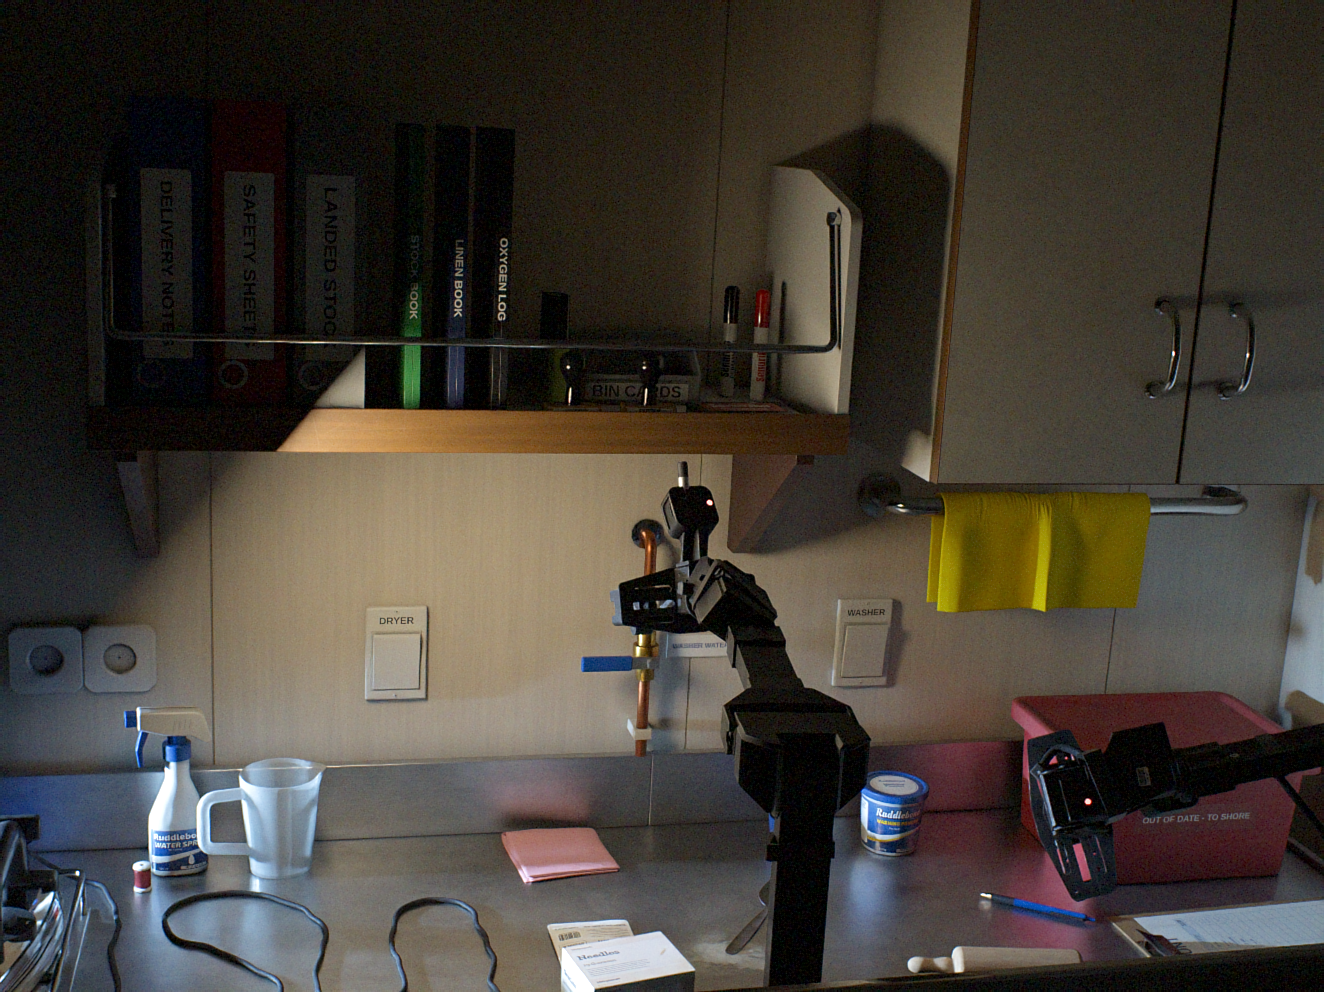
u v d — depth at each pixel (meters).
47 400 1.861
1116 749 1.361
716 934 1.851
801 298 1.871
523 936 1.822
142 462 1.698
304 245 1.599
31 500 1.882
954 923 1.905
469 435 1.665
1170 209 1.792
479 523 2.009
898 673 2.185
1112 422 1.836
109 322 1.565
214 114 1.552
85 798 1.953
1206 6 1.747
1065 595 2.116
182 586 1.945
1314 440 1.901
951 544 2.060
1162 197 1.787
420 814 2.054
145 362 1.590
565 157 1.929
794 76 1.968
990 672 2.216
